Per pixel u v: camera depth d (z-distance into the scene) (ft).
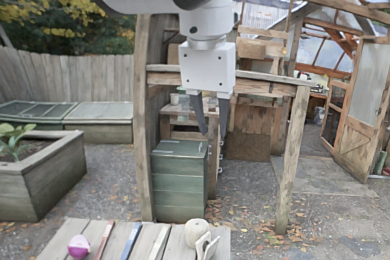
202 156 6.375
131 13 0.932
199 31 1.170
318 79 22.231
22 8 23.723
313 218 8.802
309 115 23.717
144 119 5.256
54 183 6.275
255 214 8.356
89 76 11.319
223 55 1.335
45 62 10.215
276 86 5.731
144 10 0.892
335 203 10.011
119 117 11.032
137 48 4.488
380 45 10.450
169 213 6.844
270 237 7.415
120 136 11.408
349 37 13.877
